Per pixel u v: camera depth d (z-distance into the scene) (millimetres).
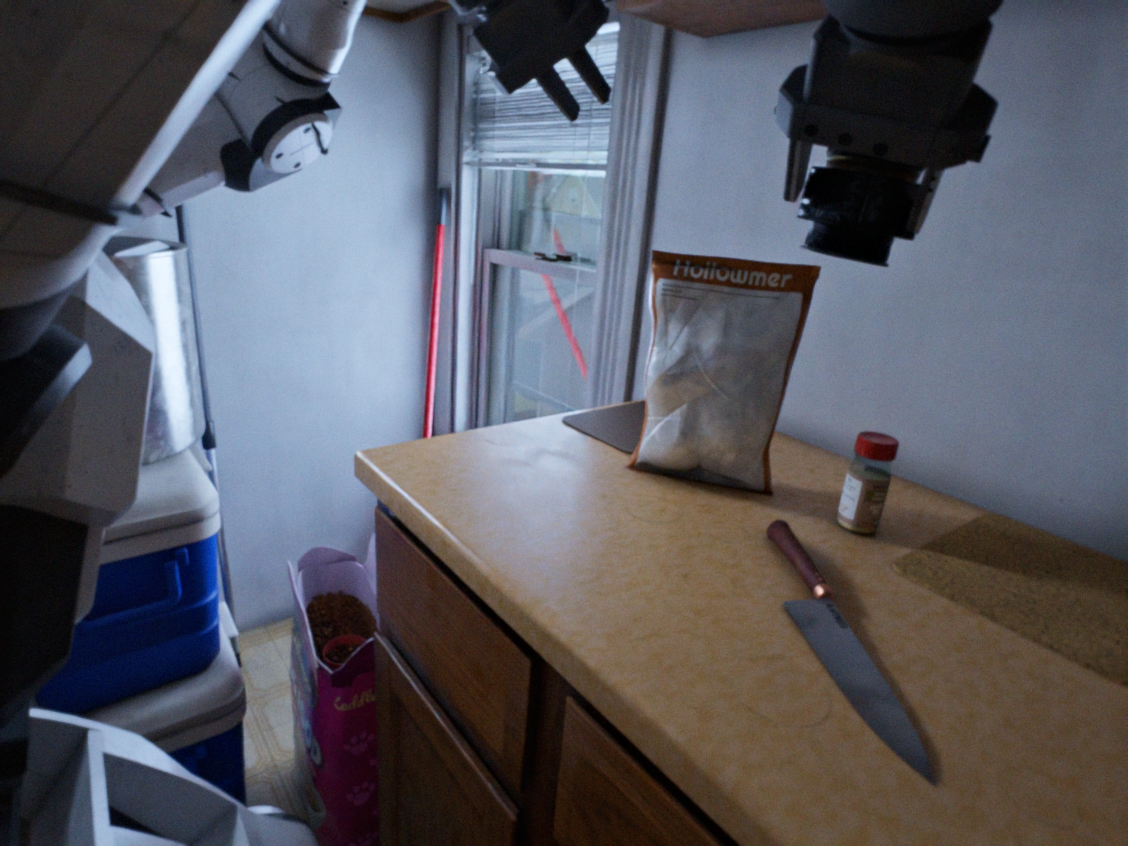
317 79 611
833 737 458
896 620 597
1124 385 715
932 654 553
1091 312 729
